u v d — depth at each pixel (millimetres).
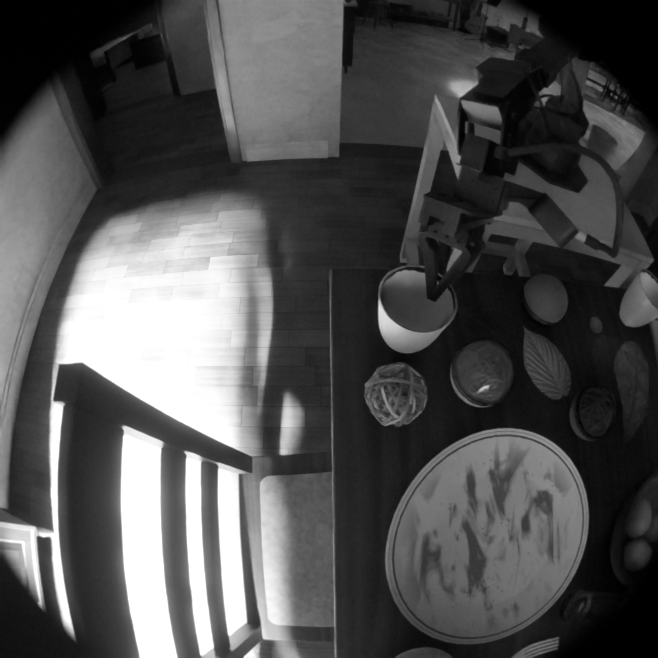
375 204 1574
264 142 1630
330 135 1609
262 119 1493
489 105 239
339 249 1451
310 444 1121
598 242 246
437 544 324
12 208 993
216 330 1289
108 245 1490
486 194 288
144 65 2901
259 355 1249
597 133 1837
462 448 357
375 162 1722
